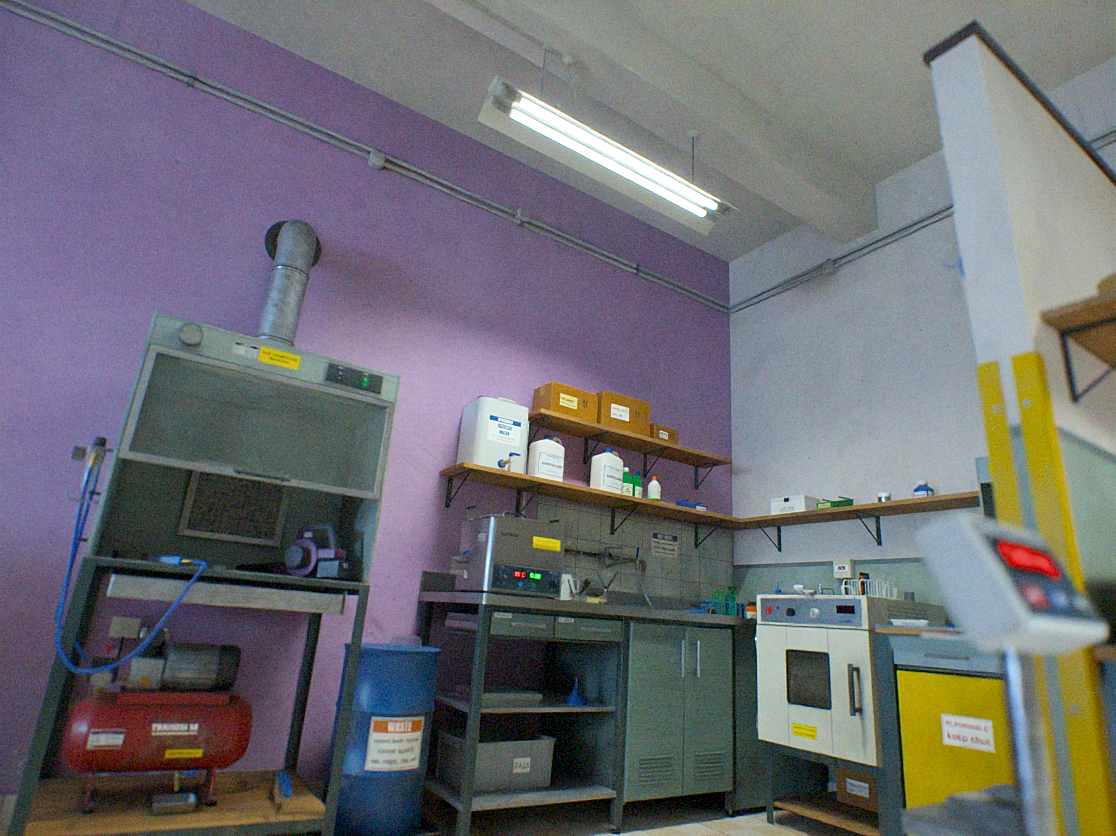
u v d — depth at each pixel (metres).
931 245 3.346
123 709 1.873
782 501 3.546
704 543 3.887
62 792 1.913
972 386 3.008
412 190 3.323
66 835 1.592
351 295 3.010
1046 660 1.045
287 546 2.503
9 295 2.283
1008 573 0.725
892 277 3.501
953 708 2.230
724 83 3.100
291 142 3.015
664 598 3.601
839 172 3.536
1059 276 1.350
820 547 3.501
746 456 4.101
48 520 2.203
